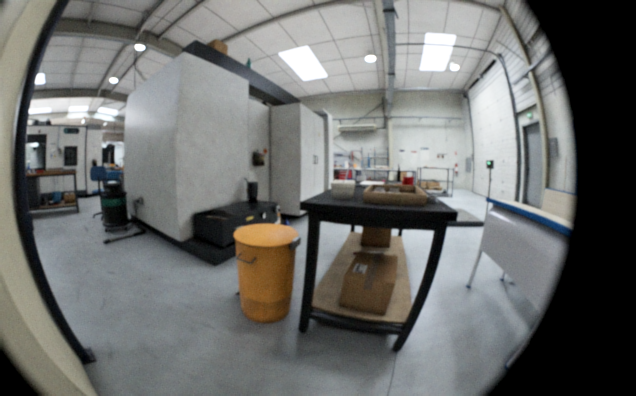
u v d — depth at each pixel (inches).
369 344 28.02
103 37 126.75
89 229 87.75
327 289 42.65
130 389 13.34
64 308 25.17
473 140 183.65
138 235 93.03
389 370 18.80
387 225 27.21
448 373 9.50
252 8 153.28
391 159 296.87
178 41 201.91
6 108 7.27
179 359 25.43
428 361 16.02
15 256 8.21
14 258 7.73
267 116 133.33
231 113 103.57
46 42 12.25
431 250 22.87
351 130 332.22
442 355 15.22
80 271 45.76
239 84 107.62
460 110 219.99
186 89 78.28
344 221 31.38
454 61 148.26
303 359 27.55
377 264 37.03
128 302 39.80
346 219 31.18
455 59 143.46
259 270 38.77
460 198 160.55
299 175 125.16
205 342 31.99
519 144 67.84
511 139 81.73
